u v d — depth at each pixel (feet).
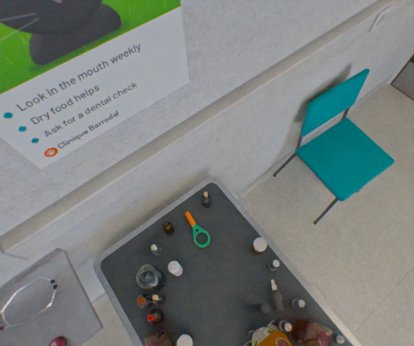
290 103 4.220
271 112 3.995
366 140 5.288
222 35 2.174
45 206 2.313
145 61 1.862
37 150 1.825
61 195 2.343
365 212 6.223
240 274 3.127
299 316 2.919
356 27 3.336
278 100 3.839
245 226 3.381
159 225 3.409
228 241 3.303
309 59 3.147
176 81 2.207
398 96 7.740
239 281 3.095
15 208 2.104
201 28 1.982
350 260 5.757
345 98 4.771
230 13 2.054
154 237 3.345
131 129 2.306
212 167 4.090
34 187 2.072
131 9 1.533
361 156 5.131
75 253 3.291
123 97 1.973
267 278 3.102
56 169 2.083
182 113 2.606
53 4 1.277
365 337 5.120
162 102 2.307
